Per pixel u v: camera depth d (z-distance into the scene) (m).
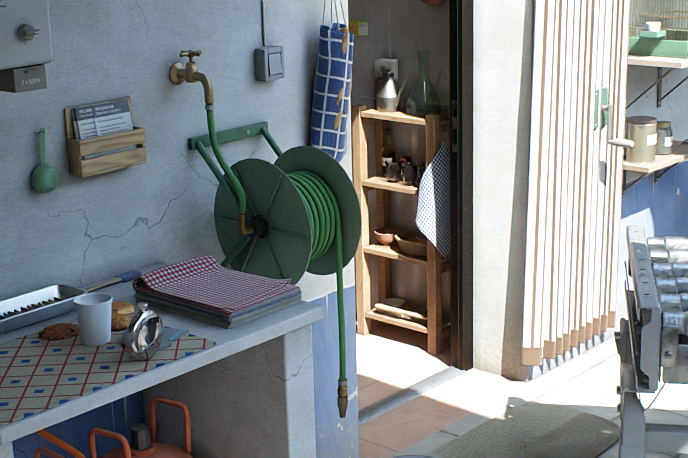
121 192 3.056
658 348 2.885
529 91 4.313
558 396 4.465
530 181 4.351
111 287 2.990
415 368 4.755
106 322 2.602
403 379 4.654
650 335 2.881
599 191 4.650
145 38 3.037
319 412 3.742
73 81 2.901
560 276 4.534
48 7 2.562
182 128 3.169
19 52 2.526
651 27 4.527
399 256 4.892
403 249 4.906
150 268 3.129
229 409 2.981
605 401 4.412
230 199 3.191
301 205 3.026
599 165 4.626
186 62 3.145
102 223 3.028
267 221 3.117
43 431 2.659
